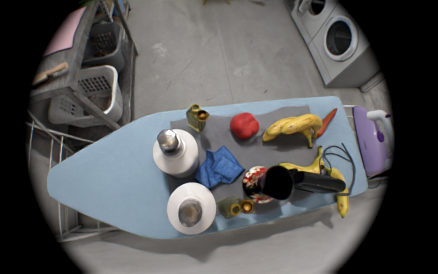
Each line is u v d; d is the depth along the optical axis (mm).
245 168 485
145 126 504
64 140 1066
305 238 496
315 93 1661
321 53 1660
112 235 931
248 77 1652
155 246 670
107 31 1244
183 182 461
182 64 1645
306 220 684
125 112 1233
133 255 576
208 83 1596
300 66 1759
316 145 523
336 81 1571
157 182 456
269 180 458
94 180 443
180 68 1628
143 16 1839
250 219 443
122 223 416
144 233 413
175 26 1809
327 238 448
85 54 1333
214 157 451
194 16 1883
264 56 1757
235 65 1687
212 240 665
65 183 432
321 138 534
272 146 512
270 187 452
